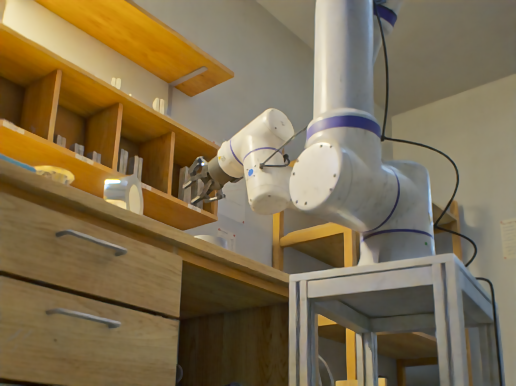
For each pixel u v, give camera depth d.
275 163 1.546
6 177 1.129
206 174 1.738
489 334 1.438
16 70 1.799
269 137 1.563
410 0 2.906
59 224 1.199
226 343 2.029
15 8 1.916
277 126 1.562
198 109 2.485
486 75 3.430
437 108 3.668
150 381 1.297
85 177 1.887
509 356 3.057
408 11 2.976
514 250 3.170
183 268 1.616
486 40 3.154
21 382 1.231
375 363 1.578
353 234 2.449
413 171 1.406
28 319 1.113
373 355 1.571
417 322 1.528
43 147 1.714
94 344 1.209
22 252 1.128
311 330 1.287
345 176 1.251
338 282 1.260
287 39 3.096
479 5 2.921
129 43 2.157
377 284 1.215
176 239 1.415
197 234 2.349
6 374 1.064
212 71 2.294
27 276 1.127
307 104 3.129
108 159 1.896
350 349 2.311
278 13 3.021
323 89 1.380
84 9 2.003
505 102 3.403
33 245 1.148
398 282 1.194
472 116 3.509
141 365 1.287
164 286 1.375
